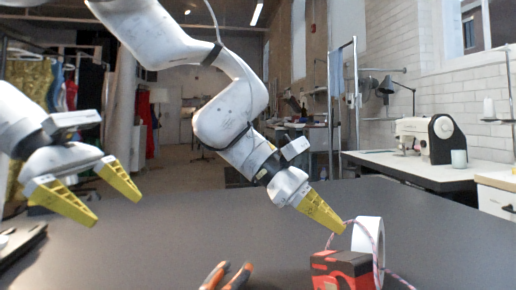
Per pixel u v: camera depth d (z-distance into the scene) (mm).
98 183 5511
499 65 1960
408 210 1061
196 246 802
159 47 545
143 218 1031
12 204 4368
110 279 655
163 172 6438
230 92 603
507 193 1157
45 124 551
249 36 14332
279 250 769
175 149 10758
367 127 3702
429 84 2618
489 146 2019
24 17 9301
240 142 635
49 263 740
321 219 618
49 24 11969
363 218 622
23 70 3235
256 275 652
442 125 1789
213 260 723
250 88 588
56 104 3447
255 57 14472
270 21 11219
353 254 543
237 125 590
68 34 12656
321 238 838
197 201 1220
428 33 2793
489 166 1714
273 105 9812
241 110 594
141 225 965
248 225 947
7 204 4381
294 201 614
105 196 4603
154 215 1059
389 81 2416
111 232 915
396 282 615
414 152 2368
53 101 3439
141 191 4853
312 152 3936
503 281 615
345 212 1054
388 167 1791
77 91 4335
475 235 838
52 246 835
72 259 754
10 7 10115
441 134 1781
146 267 699
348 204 1145
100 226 968
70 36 12666
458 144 1833
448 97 2395
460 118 2270
